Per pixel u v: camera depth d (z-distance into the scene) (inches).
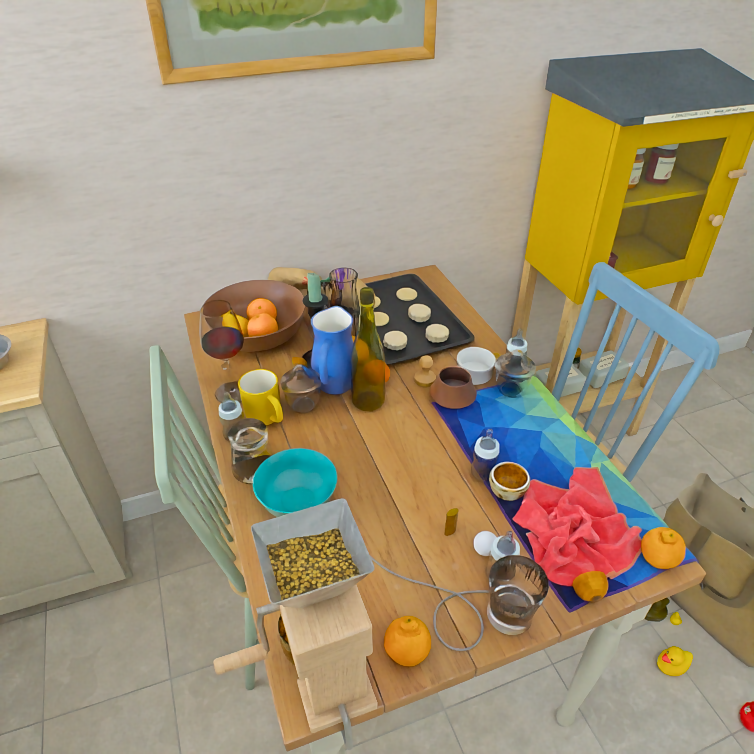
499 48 59.69
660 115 54.76
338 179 62.15
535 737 59.73
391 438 50.39
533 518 43.28
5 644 66.76
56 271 57.41
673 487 84.27
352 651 29.85
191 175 56.59
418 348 59.71
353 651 29.88
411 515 44.40
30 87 47.68
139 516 80.24
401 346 59.01
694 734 59.67
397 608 38.77
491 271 77.10
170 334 66.06
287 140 57.84
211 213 59.52
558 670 64.89
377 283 67.96
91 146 51.97
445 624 37.93
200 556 75.87
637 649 66.57
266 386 52.48
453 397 51.61
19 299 57.72
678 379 102.21
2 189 51.42
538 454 48.94
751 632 61.20
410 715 61.43
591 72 59.94
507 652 36.53
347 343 51.47
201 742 59.34
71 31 46.43
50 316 59.88
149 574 73.85
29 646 66.64
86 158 52.41
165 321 64.88
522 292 78.96
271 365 57.75
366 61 55.12
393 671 35.67
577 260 66.46
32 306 58.60
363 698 33.80
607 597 39.28
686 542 64.75
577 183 63.37
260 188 59.77
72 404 64.03
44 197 53.06
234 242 62.25
